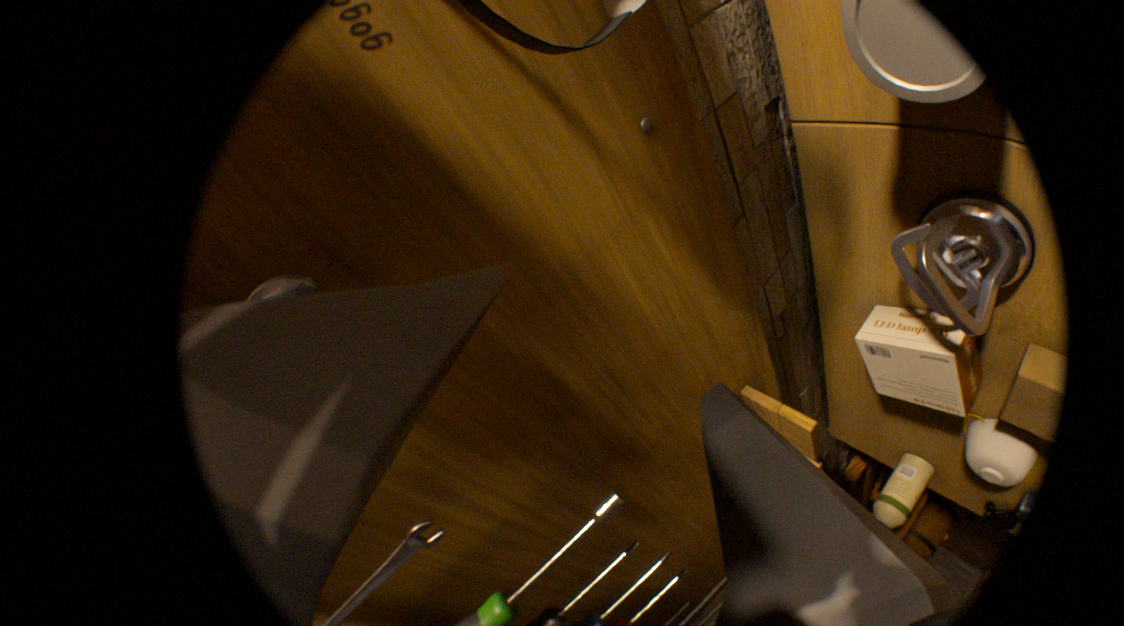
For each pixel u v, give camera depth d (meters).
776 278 0.529
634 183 0.281
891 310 0.489
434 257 0.214
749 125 0.389
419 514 0.265
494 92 0.201
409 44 0.167
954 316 0.314
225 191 0.141
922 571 0.070
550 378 0.297
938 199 0.339
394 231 0.196
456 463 0.270
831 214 0.458
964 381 0.416
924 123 0.302
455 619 0.325
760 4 0.337
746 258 0.465
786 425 0.467
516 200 0.231
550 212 0.248
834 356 0.678
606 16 0.221
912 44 0.195
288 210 0.162
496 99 0.203
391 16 0.157
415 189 0.195
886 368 0.492
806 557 0.084
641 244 0.306
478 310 0.060
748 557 0.095
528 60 0.205
